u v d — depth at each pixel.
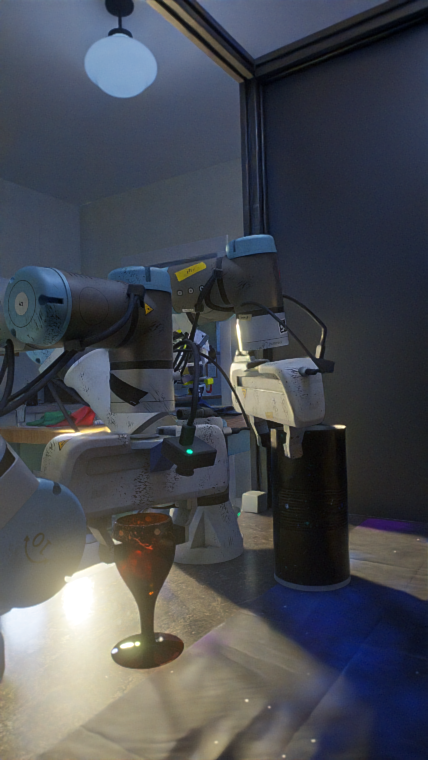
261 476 1.084
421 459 0.943
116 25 2.471
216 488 0.551
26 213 4.403
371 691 0.435
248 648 0.512
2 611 0.525
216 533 0.768
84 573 0.744
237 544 0.787
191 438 0.452
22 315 0.408
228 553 0.771
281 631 0.545
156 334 0.489
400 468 0.964
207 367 6.611
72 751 0.374
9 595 0.347
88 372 0.711
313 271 1.057
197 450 0.446
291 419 0.593
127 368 0.484
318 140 1.048
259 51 2.696
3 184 4.225
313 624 0.558
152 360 0.488
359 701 0.422
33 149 3.718
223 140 3.667
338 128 1.025
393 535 0.868
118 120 3.349
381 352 0.981
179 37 2.569
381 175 0.978
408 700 0.421
